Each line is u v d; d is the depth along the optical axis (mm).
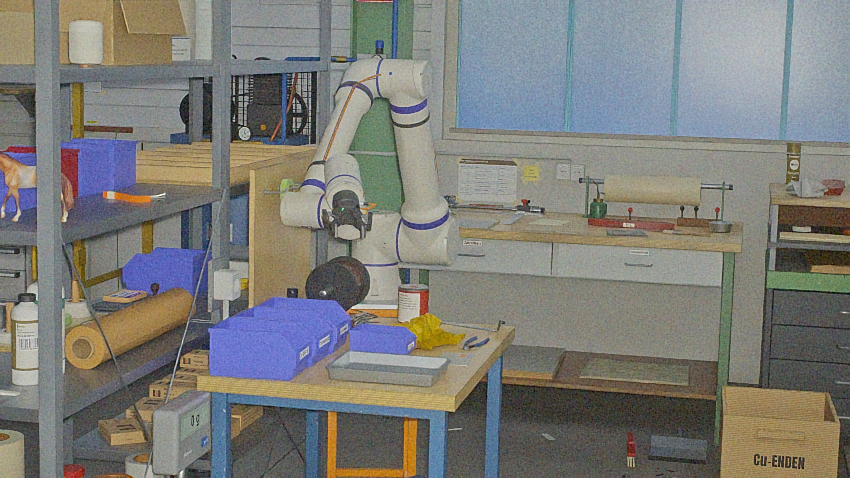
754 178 6853
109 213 3338
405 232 4692
